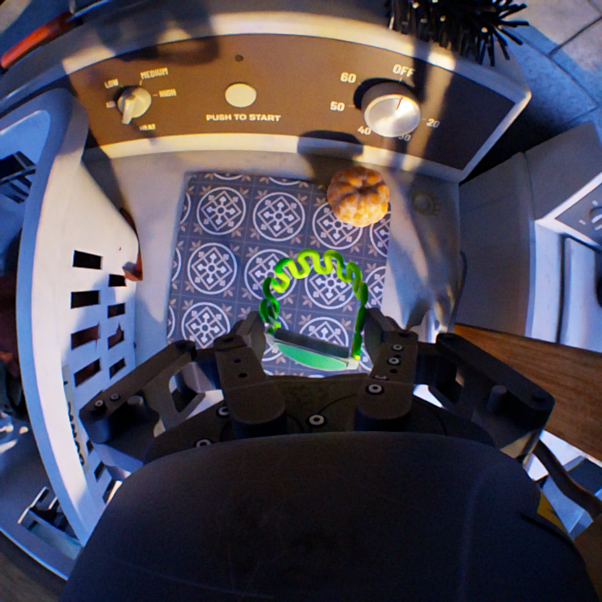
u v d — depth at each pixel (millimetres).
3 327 138
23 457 213
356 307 325
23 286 90
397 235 327
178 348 101
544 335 353
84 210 154
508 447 53
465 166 284
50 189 91
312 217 316
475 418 68
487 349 322
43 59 109
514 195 378
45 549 113
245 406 56
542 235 344
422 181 326
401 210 326
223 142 286
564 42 146
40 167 87
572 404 166
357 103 225
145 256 305
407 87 195
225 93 214
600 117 256
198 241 307
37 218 89
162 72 176
